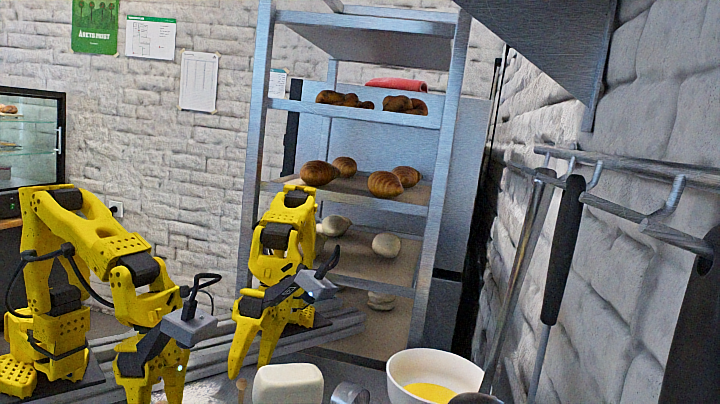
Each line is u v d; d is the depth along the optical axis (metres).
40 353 0.525
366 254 1.064
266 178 2.352
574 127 0.650
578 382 0.472
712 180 0.195
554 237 0.357
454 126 0.750
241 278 0.871
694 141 0.327
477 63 2.068
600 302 0.454
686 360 0.155
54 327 0.495
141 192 2.524
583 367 0.461
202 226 2.484
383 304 1.132
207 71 2.327
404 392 0.586
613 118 0.488
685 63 0.353
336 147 1.421
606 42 0.528
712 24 0.313
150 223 2.543
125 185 2.538
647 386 0.316
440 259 1.408
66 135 2.569
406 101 0.816
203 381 0.667
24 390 0.509
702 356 0.150
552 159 0.763
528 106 1.095
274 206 0.630
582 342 0.467
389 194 0.869
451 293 1.412
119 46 2.418
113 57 2.430
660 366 0.320
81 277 0.457
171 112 2.411
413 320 0.814
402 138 1.375
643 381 0.323
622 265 0.403
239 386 0.495
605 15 0.536
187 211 2.484
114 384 0.588
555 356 0.568
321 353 0.889
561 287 0.353
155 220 2.533
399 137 1.377
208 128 2.386
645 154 0.400
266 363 0.544
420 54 0.984
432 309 1.432
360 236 1.228
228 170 2.398
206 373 0.677
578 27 0.544
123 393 0.599
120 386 0.601
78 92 2.508
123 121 2.472
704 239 0.158
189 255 2.519
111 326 2.553
